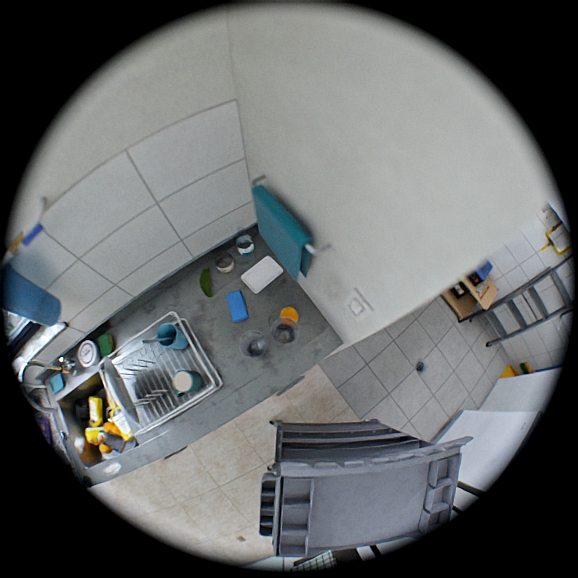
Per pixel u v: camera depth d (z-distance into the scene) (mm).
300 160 420
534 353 1269
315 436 1135
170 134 437
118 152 386
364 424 1286
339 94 239
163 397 727
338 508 521
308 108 305
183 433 678
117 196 467
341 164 331
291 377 774
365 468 538
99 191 419
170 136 441
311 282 779
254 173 663
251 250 892
